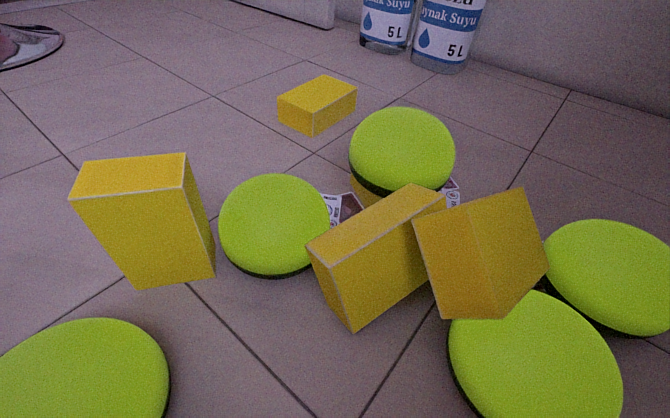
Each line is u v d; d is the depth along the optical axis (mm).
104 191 289
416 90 836
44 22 1042
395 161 387
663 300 325
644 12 731
